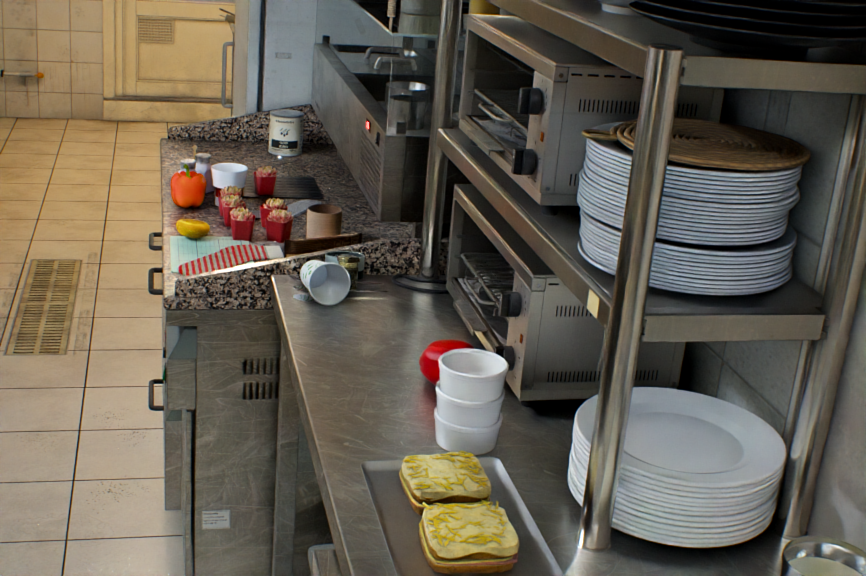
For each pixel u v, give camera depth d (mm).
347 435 1709
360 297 2245
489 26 1961
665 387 1863
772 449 1541
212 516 2536
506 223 1979
